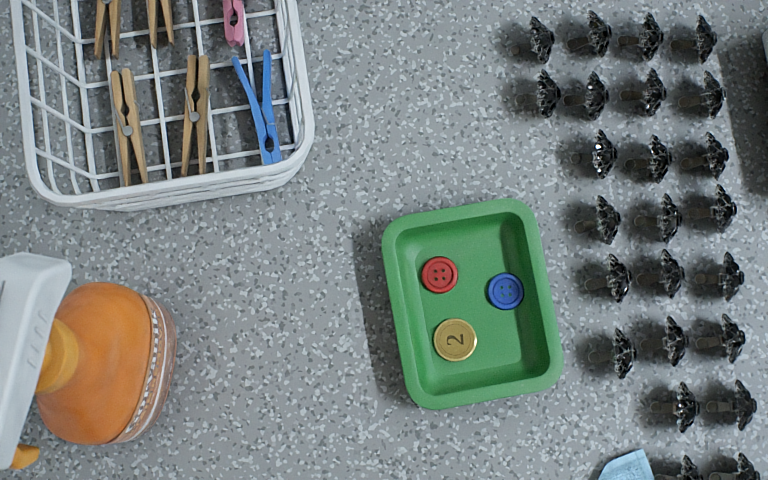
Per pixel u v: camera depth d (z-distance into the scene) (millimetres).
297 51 534
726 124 626
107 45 620
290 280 607
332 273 608
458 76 627
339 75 625
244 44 627
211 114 618
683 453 597
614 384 602
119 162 610
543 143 622
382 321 605
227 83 623
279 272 608
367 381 600
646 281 607
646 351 603
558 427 598
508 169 619
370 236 612
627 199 618
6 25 626
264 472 591
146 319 524
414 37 630
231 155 613
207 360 600
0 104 619
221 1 631
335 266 609
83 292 506
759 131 626
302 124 568
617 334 585
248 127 620
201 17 629
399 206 615
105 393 487
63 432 501
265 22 629
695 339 607
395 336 604
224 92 623
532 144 622
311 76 625
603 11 635
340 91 624
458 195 616
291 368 600
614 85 628
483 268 606
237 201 613
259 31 629
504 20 632
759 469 596
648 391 602
